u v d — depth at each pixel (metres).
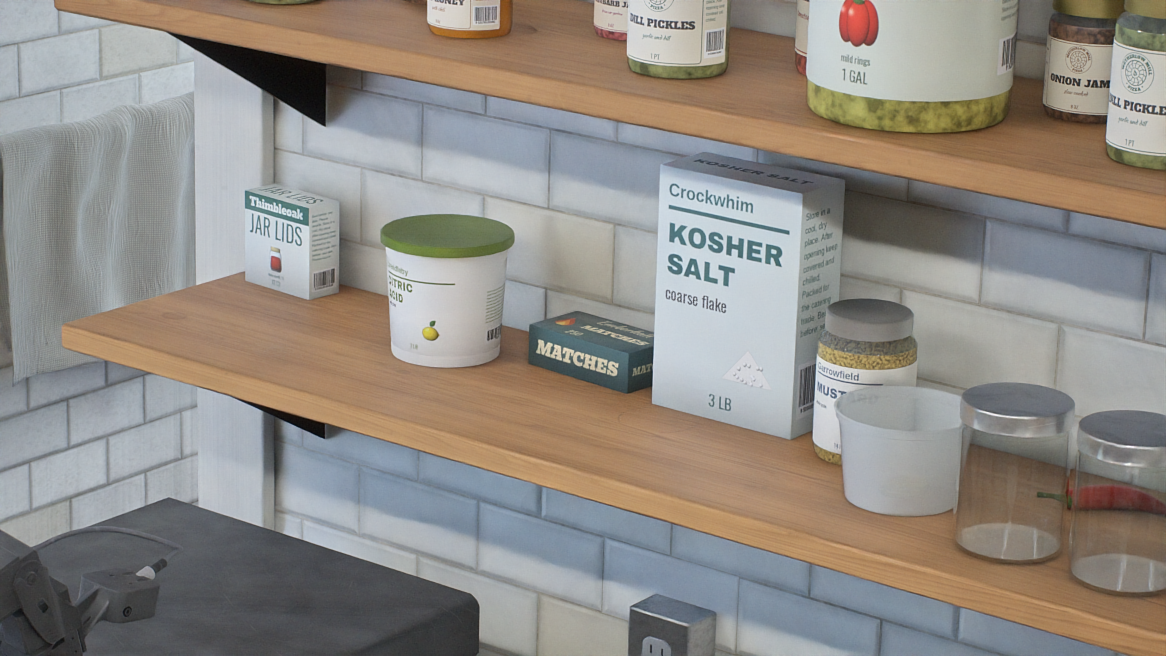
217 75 3.019
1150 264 2.456
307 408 2.675
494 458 2.554
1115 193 2.143
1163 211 2.123
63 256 4.209
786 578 2.751
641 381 2.702
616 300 2.800
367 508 3.052
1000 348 2.560
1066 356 2.523
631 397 2.685
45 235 4.195
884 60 2.265
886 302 2.547
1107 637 2.227
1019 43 2.485
